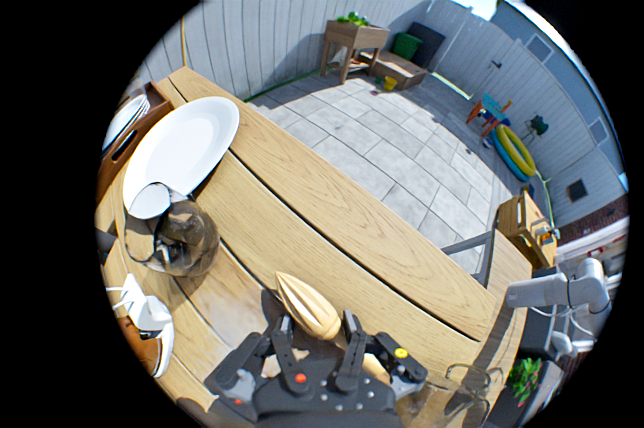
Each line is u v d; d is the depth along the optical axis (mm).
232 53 670
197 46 397
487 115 2497
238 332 127
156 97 181
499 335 337
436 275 217
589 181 1284
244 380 56
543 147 2239
